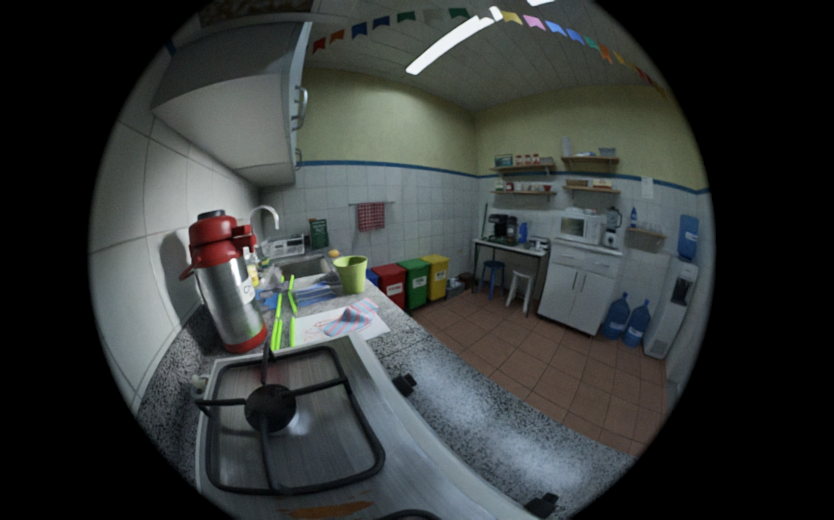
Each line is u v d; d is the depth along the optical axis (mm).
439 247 2324
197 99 112
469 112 2195
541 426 127
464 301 2173
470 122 2238
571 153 1200
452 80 1479
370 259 1852
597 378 630
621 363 585
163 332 117
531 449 100
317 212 1489
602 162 967
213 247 232
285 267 1026
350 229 1683
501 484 68
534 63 838
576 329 1240
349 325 416
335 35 645
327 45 825
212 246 231
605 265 894
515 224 1970
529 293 1890
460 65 1189
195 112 138
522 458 93
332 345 252
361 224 1671
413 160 1882
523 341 1324
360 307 494
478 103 1928
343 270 548
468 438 148
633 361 500
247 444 68
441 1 419
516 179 1994
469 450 130
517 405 178
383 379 195
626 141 631
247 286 307
